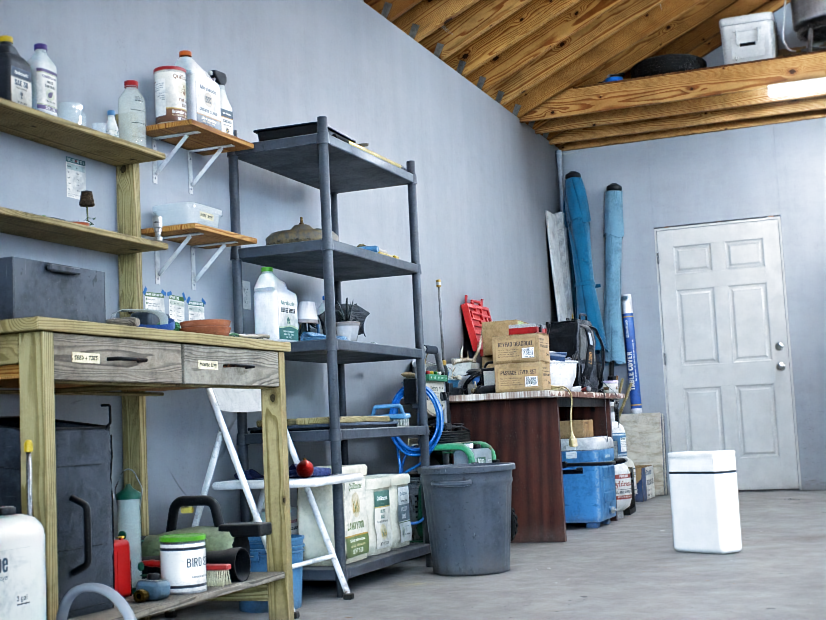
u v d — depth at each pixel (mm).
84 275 3132
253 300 5017
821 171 9276
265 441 3882
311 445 5400
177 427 4415
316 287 5576
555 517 6120
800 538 5727
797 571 4557
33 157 3787
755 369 9343
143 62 4402
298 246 4613
